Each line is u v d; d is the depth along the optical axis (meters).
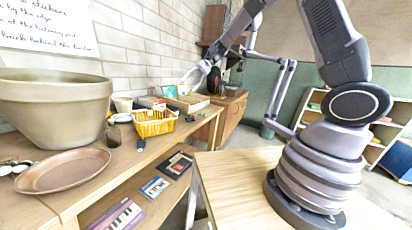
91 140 0.465
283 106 2.336
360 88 0.284
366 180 1.649
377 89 0.272
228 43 0.492
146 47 0.832
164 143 0.523
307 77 2.090
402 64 1.721
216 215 0.372
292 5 1.949
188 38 1.168
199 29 1.280
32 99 0.324
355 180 0.321
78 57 0.578
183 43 1.126
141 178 0.945
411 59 1.690
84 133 0.433
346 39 0.292
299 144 0.365
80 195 0.309
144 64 0.848
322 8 0.310
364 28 1.752
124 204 0.775
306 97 1.963
